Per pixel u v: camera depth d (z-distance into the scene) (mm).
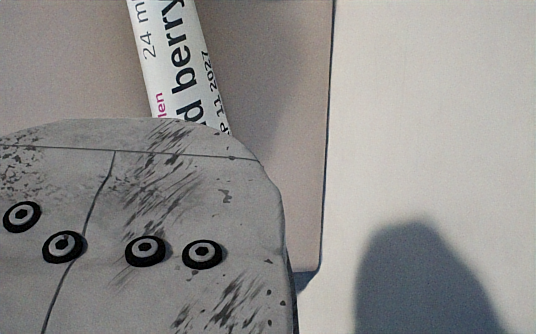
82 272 104
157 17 215
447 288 199
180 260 107
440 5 206
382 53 240
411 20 222
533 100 166
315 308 290
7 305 97
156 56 221
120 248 110
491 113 182
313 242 282
